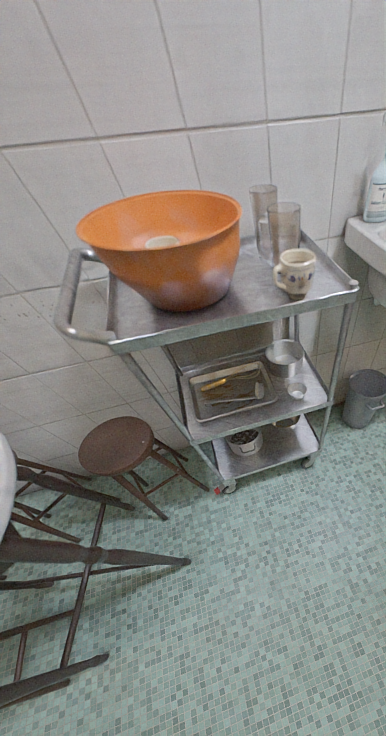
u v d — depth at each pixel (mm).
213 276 416
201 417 766
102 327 687
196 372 874
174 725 779
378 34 435
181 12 364
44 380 759
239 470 1042
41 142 416
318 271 547
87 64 374
